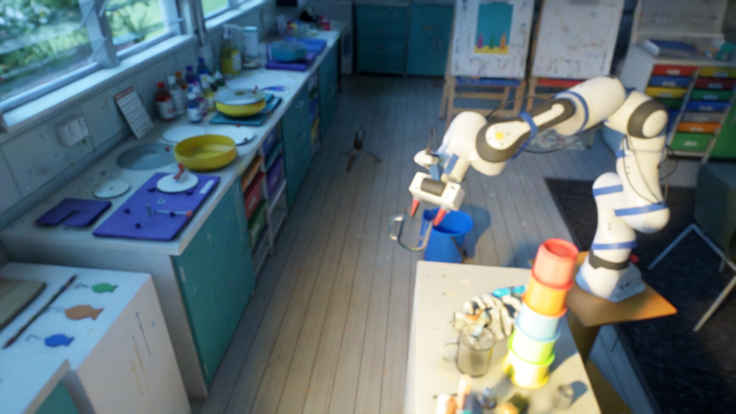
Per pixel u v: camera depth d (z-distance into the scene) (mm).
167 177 1741
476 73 3813
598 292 1541
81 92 1770
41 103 1641
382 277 2483
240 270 2062
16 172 1524
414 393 1067
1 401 918
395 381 1923
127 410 1333
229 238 1901
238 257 2024
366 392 1875
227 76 2905
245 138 2070
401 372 1962
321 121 3730
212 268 1748
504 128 1076
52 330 1206
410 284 2440
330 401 1836
